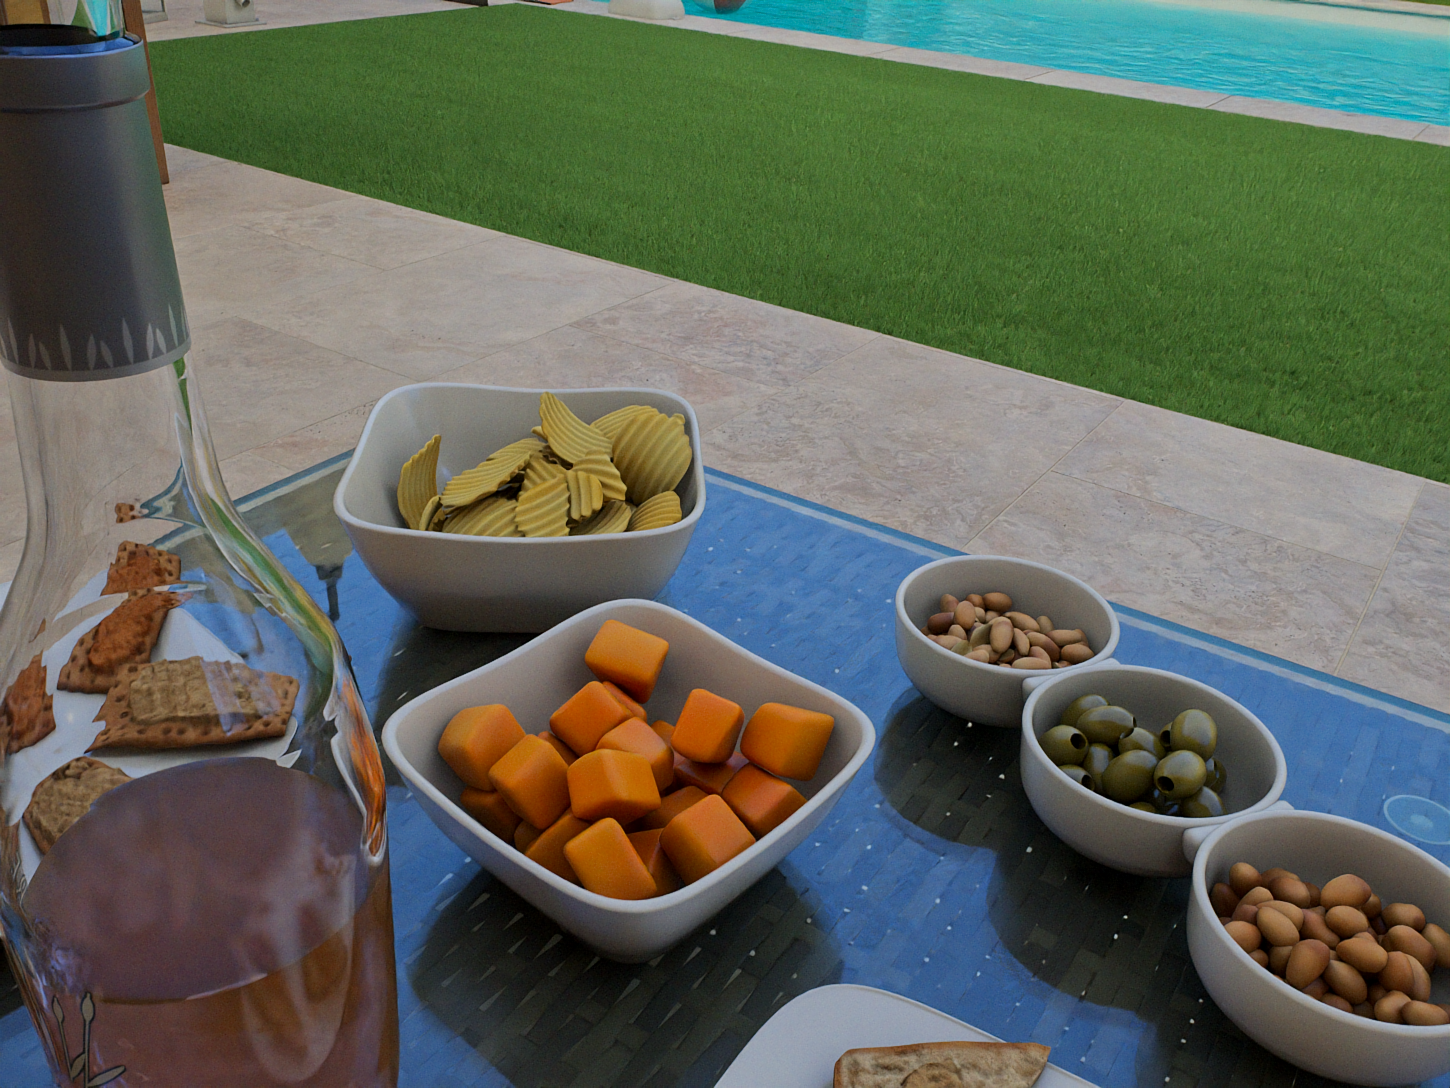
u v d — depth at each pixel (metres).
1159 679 0.518
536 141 3.179
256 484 1.518
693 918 0.401
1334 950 0.410
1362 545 1.528
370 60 4.034
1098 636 0.563
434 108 3.484
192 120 3.184
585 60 4.241
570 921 0.399
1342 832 0.445
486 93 3.684
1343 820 0.444
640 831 0.473
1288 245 2.691
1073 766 0.481
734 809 0.451
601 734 0.465
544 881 0.388
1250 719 0.494
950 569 0.591
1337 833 0.445
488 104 3.536
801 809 0.422
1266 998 0.383
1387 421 1.902
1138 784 0.465
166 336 0.226
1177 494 1.622
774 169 3.037
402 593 0.570
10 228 0.207
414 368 1.854
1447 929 0.424
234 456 1.579
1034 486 1.622
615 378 1.860
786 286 2.287
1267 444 1.773
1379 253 2.670
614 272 2.287
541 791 0.433
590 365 1.899
